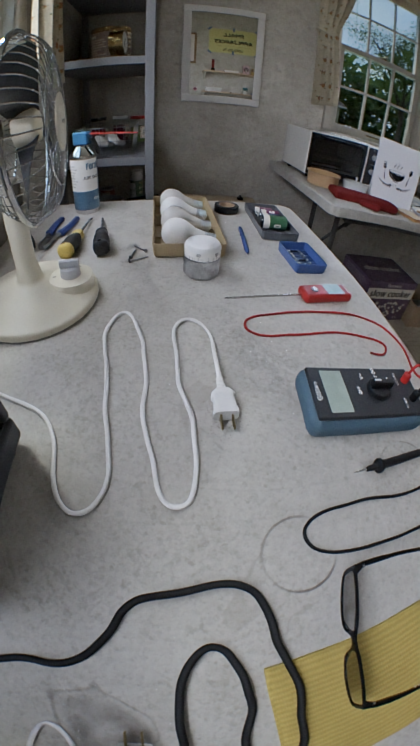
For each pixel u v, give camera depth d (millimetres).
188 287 504
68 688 131
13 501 249
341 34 908
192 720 117
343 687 122
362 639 154
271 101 1248
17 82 231
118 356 390
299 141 1182
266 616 181
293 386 362
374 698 104
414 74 1033
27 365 373
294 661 151
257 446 305
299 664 148
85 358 386
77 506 253
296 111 1279
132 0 717
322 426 293
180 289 500
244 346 409
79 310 431
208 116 1314
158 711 123
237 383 364
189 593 198
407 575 190
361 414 291
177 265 555
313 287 488
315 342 420
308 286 494
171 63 1104
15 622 167
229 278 529
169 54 1069
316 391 314
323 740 82
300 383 338
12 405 328
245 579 210
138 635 174
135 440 307
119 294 486
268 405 342
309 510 253
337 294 484
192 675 149
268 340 419
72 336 414
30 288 430
